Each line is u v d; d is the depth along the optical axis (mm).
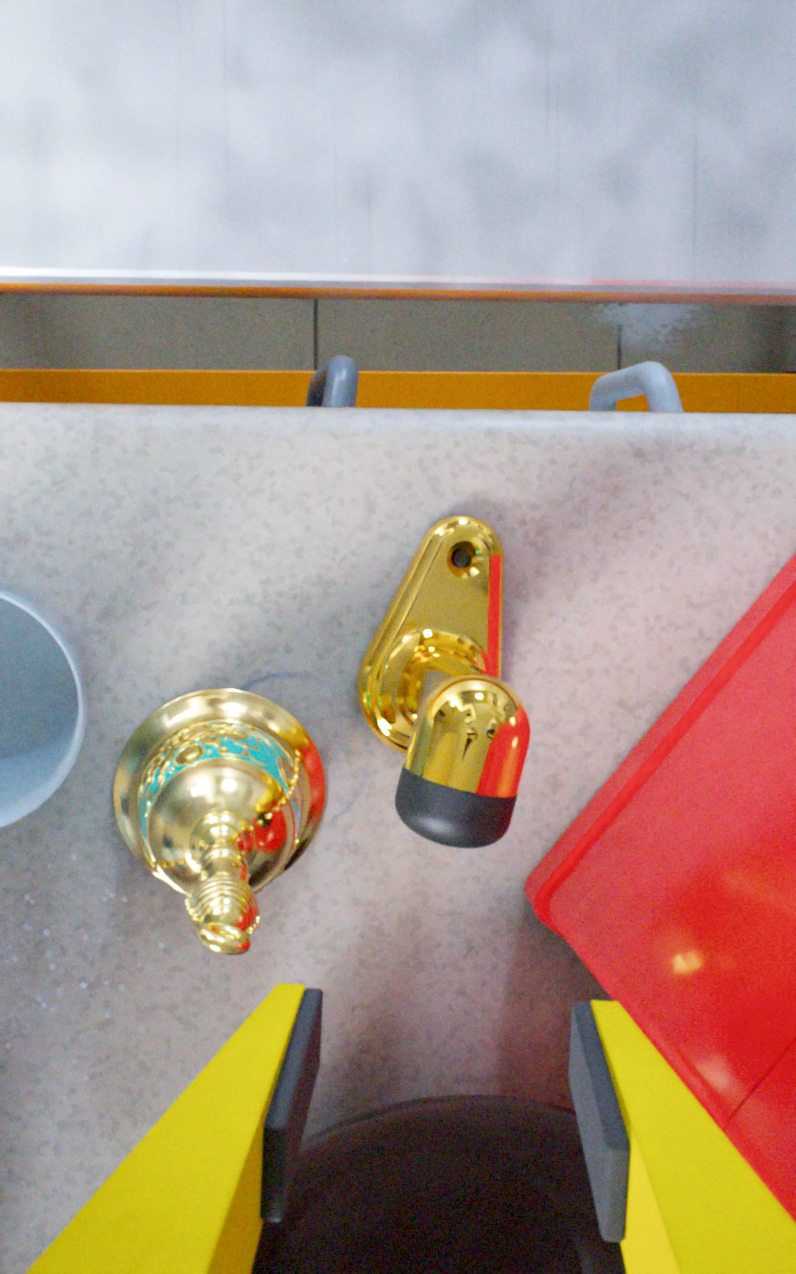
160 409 363
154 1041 374
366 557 370
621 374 827
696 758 350
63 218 350
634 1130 108
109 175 351
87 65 348
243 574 365
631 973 300
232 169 356
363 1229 387
